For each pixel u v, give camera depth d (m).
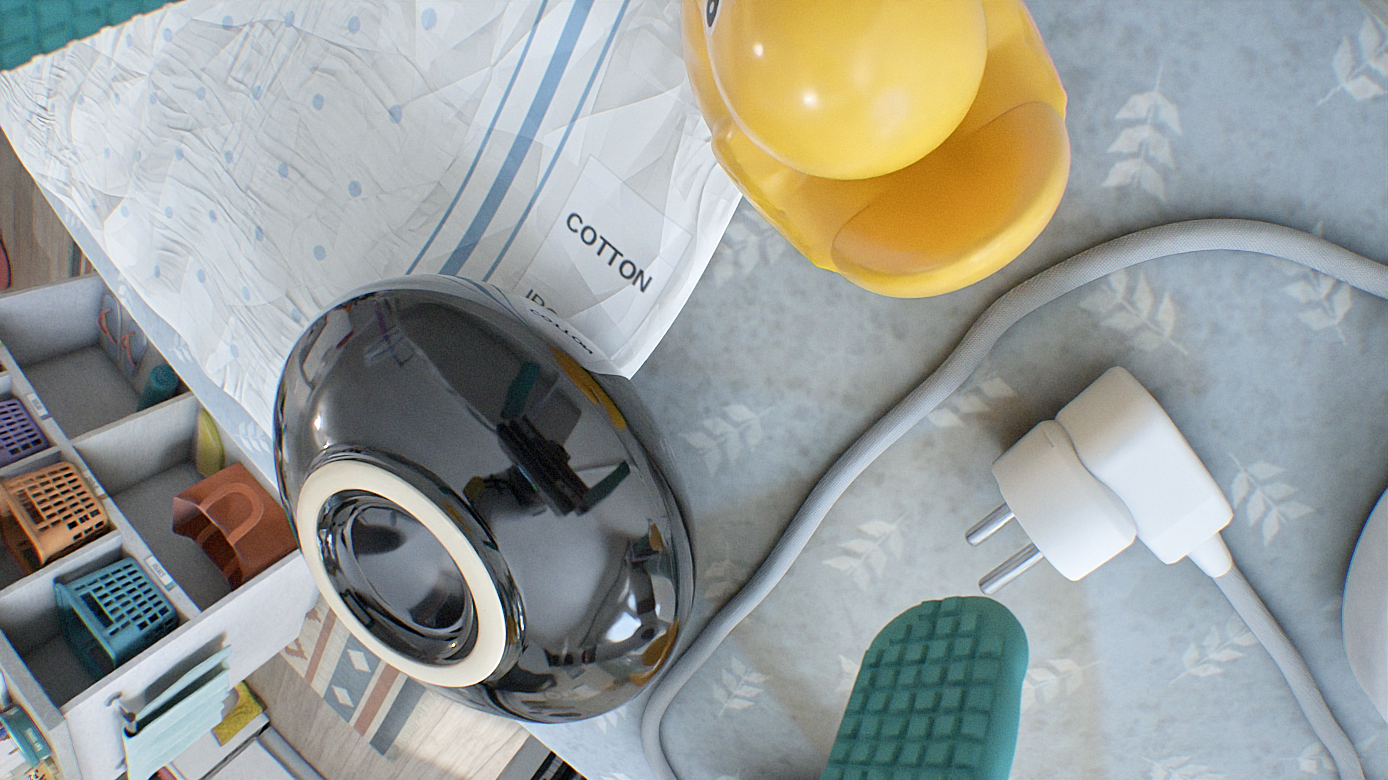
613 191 0.189
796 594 0.211
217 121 0.242
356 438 0.166
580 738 0.276
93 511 1.290
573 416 0.158
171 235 0.277
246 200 0.249
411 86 0.201
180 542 1.629
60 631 1.257
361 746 2.214
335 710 2.193
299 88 0.221
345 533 0.183
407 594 0.183
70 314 1.706
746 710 0.235
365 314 0.169
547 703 0.187
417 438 0.160
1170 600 0.166
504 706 0.193
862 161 0.096
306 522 0.178
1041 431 0.150
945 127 0.093
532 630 0.169
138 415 1.519
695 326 0.195
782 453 0.198
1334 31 0.112
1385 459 0.132
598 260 0.197
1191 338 0.145
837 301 0.178
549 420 0.157
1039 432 0.150
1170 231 0.135
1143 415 0.129
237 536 1.501
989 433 0.173
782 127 0.094
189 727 1.343
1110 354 0.155
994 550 0.182
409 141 0.208
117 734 1.205
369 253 0.230
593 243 0.196
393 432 0.161
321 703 2.221
